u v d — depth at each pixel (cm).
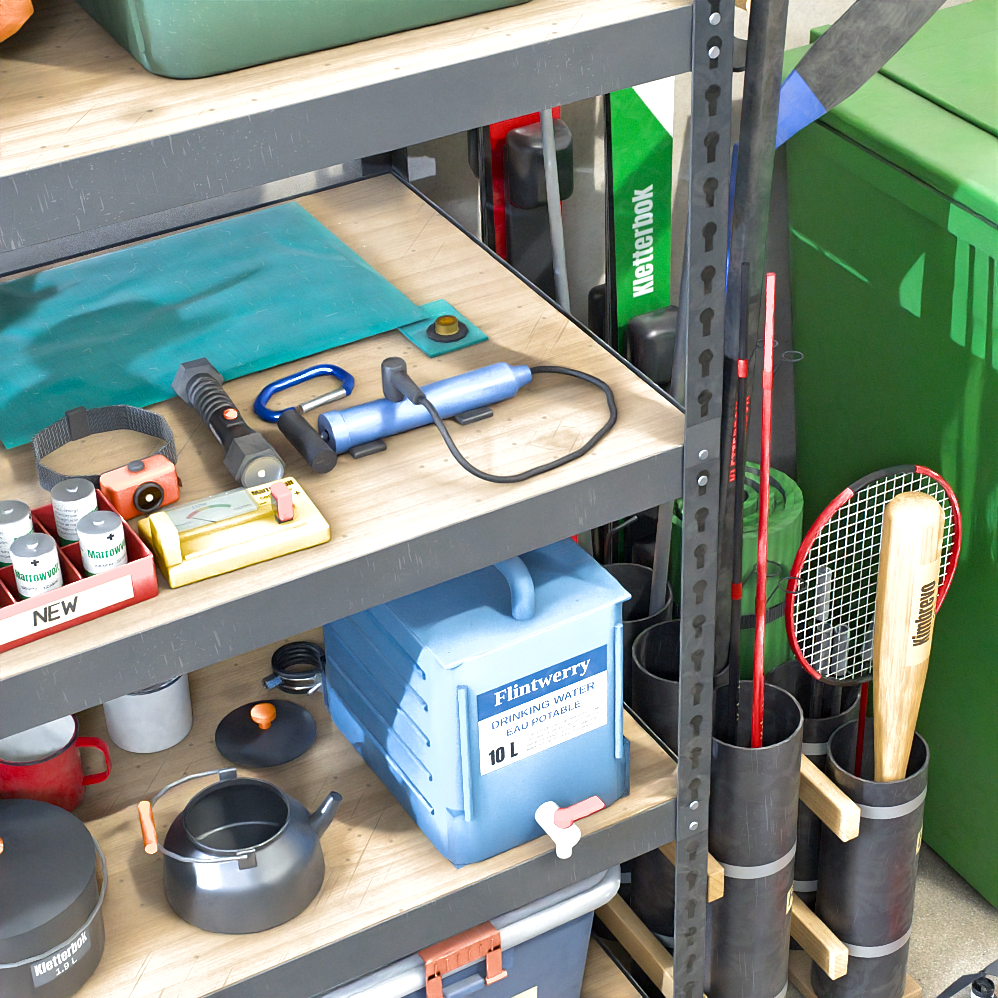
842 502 203.5
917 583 203.5
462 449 178.2
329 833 197.2
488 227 219.7
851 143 218.6
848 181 223.8
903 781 217.3
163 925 188.2
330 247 206.0
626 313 233.8
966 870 252.0
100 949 184.3
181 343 191.2
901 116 216.1
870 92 221.1
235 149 143.0
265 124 143.2
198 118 142.6
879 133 213.9
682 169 245.1
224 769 192.3
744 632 230.2
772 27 179.0
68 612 158.8
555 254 203.9
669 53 157.1
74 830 183.3
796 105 187.7
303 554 166.6
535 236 220.5
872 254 224.5
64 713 158.9
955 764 245.7
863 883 225.0
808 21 243.7
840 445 243.7
